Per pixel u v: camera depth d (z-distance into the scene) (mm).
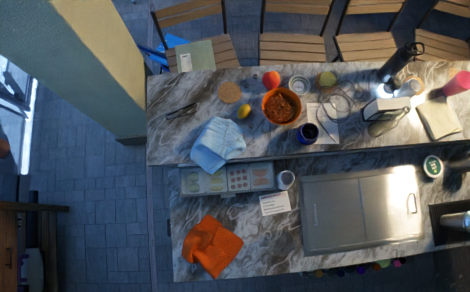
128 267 2040
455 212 1186
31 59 964
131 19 2512
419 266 1990
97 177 2197
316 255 1167
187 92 1177
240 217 1211
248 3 2520
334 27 2452
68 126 2295
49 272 1883
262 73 1190
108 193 2164
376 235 1163
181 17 1408
